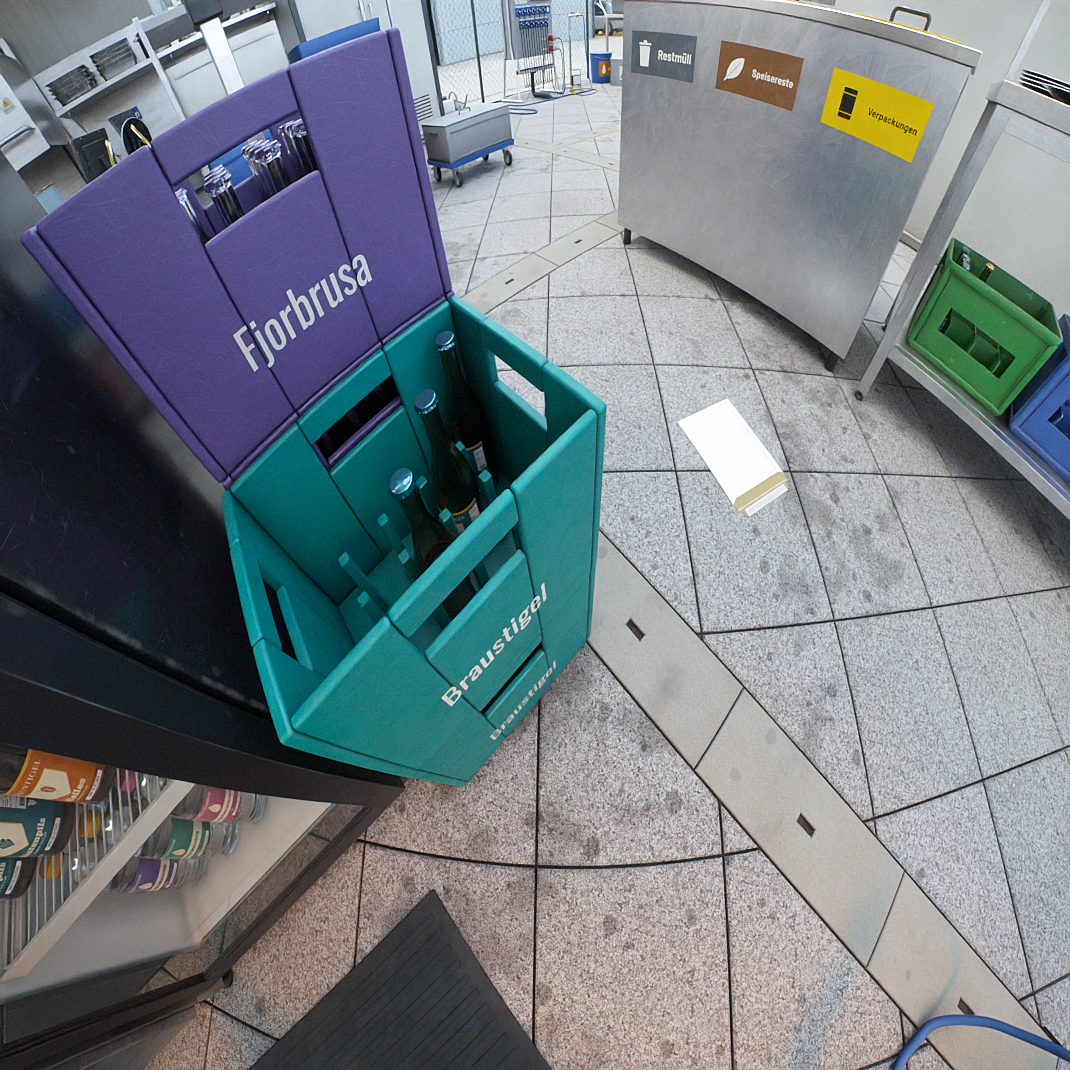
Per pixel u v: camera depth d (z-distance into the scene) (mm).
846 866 567
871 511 928
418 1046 492
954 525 876
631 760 727
